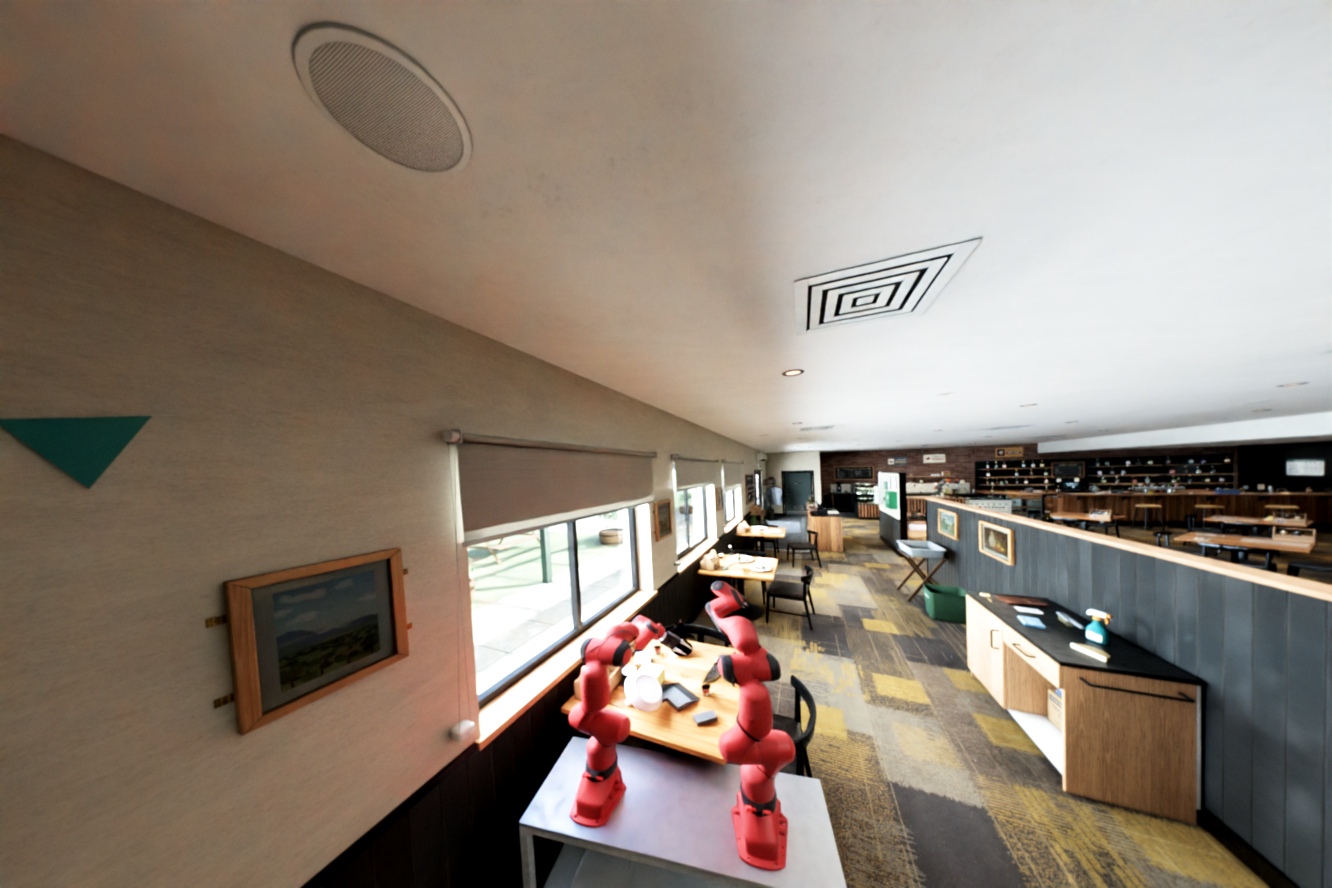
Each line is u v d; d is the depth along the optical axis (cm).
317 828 84.1
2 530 52.2
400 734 101.8
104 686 59.4
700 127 55.3
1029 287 109.2
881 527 742.3
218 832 70.1
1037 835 146.6
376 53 44.2
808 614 337.2
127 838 60.8
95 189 60.2
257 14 40.5
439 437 116.0
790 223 77.6
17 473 53.4
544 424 163.9
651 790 124.1
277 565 79.3
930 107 53.3
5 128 52.4
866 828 151.5
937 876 133.1
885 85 50.0
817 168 63.5
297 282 84.2
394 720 100.5
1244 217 79.9
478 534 124.8
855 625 345.3
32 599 54.1
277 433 80.1
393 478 102.5
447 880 113.5
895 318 128.4
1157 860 136.3
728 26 42.8
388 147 56.6
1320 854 114.5
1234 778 137.0
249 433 76.0
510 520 138.6
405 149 57.0
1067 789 165.0
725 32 43.4
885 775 177.1
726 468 543.1
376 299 100.0
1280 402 367.2
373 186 64.7
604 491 205.3
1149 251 92.0
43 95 48.2
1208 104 54.0
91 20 40.6
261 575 75.5
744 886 96.6
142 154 57.1
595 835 109.2
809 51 45.7
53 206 56.7
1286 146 61.8
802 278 100.3
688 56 45.8
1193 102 53.7
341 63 45.0
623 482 227.5
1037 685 204.3
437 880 110.3
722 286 103.4
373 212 70.9
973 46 45.6
